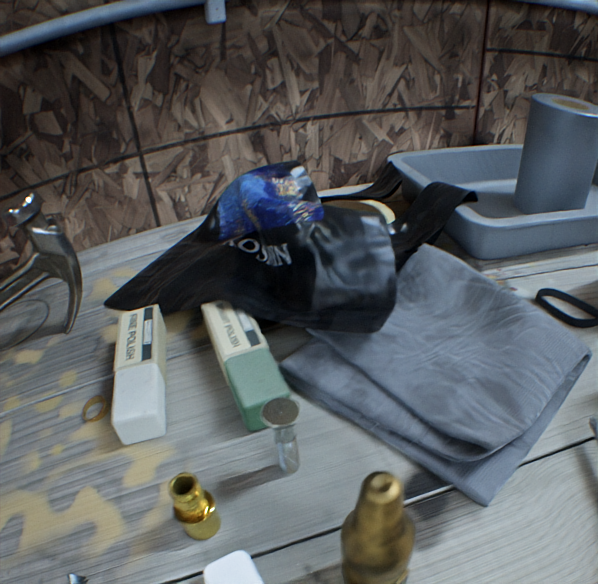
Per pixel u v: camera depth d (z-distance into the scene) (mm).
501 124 536
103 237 490
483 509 281
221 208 449
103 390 348
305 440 314
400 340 356
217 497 290
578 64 484
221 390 342
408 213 431
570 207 466
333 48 411
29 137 372
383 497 183
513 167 539
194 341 375
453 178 526
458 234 440
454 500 285
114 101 381
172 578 261
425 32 418
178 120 422
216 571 246
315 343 357
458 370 338
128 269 450
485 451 281
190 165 466
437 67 456
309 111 461
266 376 312
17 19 280
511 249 430
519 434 296
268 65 407
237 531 277
